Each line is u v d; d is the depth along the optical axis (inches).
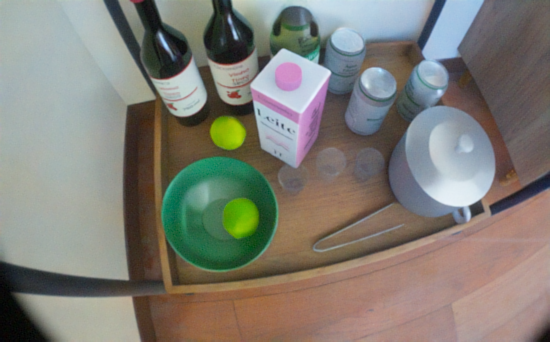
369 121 18.40
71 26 15.66
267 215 16.73
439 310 19.09
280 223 17.51
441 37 25.73
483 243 21.87
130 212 21.25
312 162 19.54
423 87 17.49
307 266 16.20
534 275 19.41
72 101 15.66
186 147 19.81
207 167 17.36
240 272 15.89
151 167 25.20
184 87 16.74
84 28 16.48
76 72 16.41
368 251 16.64
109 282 8.87
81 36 16.96
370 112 17.51
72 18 15.36
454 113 15.56
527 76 18.36
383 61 23.97
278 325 18.97
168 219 15.46
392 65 23.80
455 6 22.09
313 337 18.46
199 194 17.57
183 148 19.77
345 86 20.88
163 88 16.22
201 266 13.86
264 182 16.50
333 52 18.56
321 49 22.51
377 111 17.30
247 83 18.03
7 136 8.85
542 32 15.64
